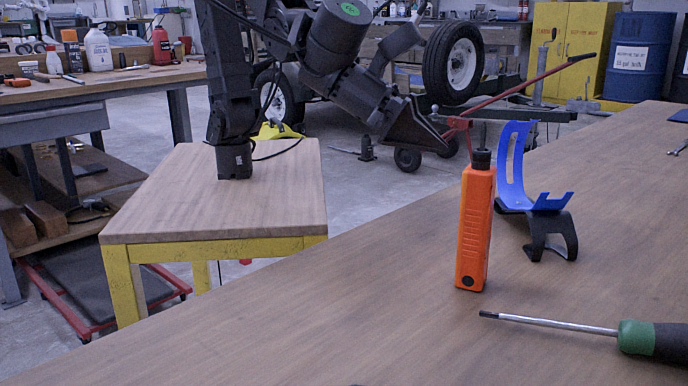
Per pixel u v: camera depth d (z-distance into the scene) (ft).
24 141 6.561
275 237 2.242
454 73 12.180
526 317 1.415
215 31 2.521
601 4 17.251
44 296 6.946
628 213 2.182
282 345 1.382
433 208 2.267
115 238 2.174
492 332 1.421
